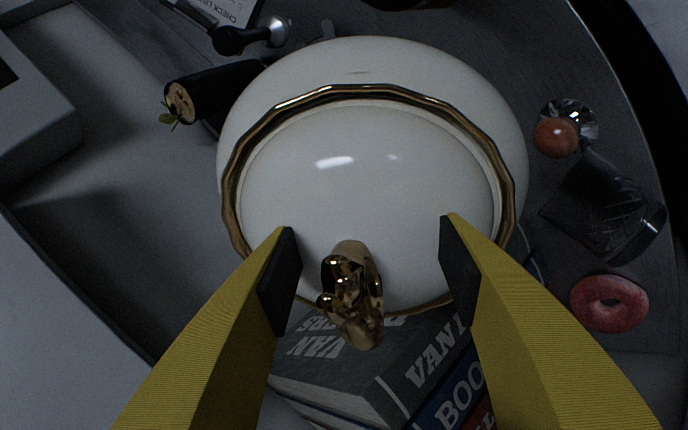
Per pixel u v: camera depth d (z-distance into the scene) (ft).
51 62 0.703
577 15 0.281
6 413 0.656
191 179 1.230
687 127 0.937
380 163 0.195
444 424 0.835
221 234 1.349
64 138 0.814
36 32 0.564
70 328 0.729
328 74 0.181
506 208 0.242
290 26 0.744
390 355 0.748
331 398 0.925
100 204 1.060
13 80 0.514
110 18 0.716
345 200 0.216
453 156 0.195
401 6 0.381
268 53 0.911
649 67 0.798
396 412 0.739
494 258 0.164
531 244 1.003
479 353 0.184
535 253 1.033
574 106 0.514
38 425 0.708
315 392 0.996
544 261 1.064
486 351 0.169
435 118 0.186
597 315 0.988
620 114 0.456
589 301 0.971
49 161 0.870
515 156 0.223
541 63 0.480
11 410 0.664
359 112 0.183
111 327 0.839
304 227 0.243
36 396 0.700
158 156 1.132
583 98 0.494
